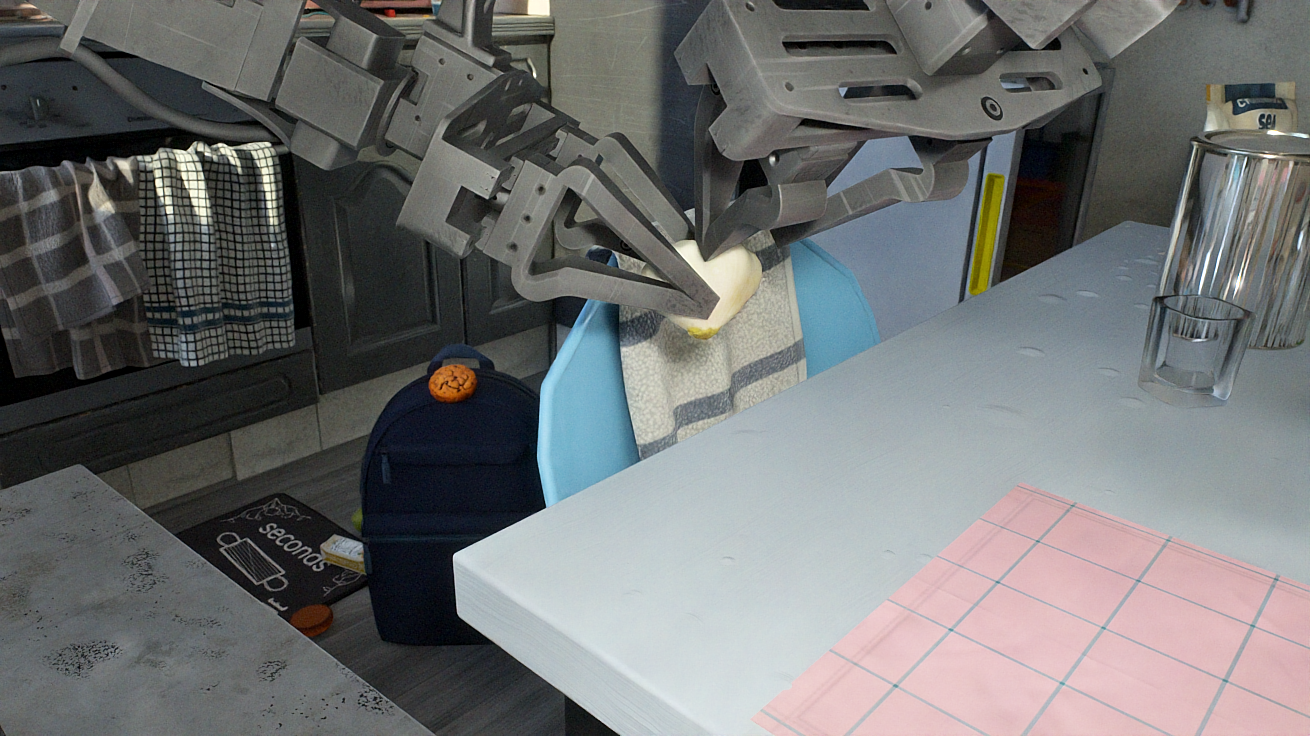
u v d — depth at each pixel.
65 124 1.509
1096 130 1.753
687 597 0.393
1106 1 0.211
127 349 1.665
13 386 1.558
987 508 0.464
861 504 0.466
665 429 0.620
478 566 0.411
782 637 0.370
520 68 2.154
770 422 0.551
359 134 0.343
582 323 0.573
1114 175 2.923
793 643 0.366
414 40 1.956
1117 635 0.372
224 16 0.345
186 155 1.591
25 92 1.456
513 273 0.340
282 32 0.359
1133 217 2.917
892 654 0.360
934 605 0.389
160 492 1.851
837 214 0.344
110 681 0.463
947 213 1.536
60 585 0.535
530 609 0.386
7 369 1.545
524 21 2.106
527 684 1.398
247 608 0.520
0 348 1.529
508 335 2.358
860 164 1.615
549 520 0.447
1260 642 0.369
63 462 1.644
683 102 1.972
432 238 0.313
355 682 0.467
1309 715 0.332
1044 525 0.448
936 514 0.458
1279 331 0.671
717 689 0.342
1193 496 0.478
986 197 1.485
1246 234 0.653
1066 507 0.464
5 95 1.438
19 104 1.455
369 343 2.063
